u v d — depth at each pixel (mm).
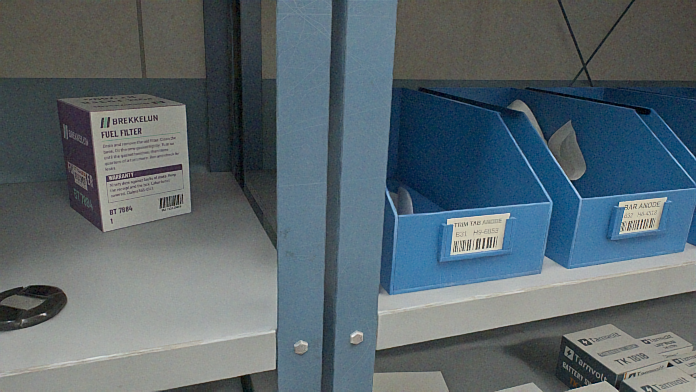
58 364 343
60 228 562
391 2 343
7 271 464
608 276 501
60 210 615
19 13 666
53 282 447
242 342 382
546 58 963
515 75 951
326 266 417
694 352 927
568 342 889
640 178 606
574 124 694
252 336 384
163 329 386
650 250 545
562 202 511
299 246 374
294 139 349
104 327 385
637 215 519
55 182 718
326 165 362
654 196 522
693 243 583
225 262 498
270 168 839
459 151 617
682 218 547
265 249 530
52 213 604
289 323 391
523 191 512
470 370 934
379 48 350
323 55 338
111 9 700
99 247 520
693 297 1233
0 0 655
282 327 390
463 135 606
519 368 945
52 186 701
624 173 626
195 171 799
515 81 950
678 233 552
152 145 568
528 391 678
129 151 552
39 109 703
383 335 425
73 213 607
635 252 538
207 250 522
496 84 938
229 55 745
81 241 532
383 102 363
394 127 764
